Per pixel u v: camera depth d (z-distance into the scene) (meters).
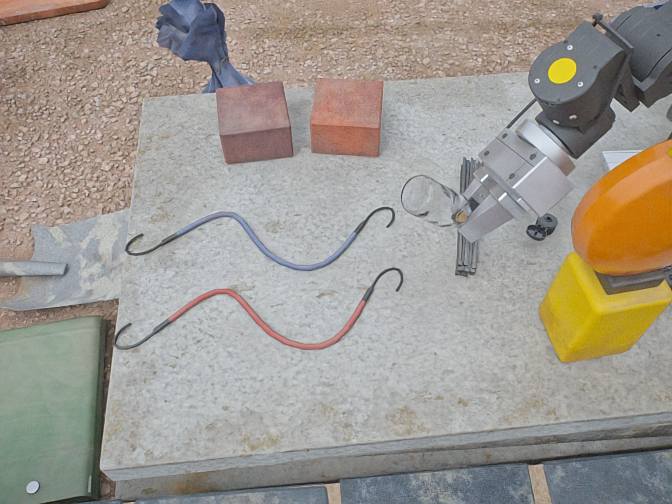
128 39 1.979
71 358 1.263
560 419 0.679
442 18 2.055
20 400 1.209
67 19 2.042
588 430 0.712
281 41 1.981
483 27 2.026
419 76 1.883
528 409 0.685
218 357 0.721
